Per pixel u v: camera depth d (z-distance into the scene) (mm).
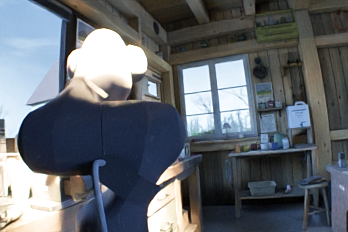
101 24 1967
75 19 1634
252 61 3087
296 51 2890
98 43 413
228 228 2280
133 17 2501
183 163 1623
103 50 397
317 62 2616
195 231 1937
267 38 2834
